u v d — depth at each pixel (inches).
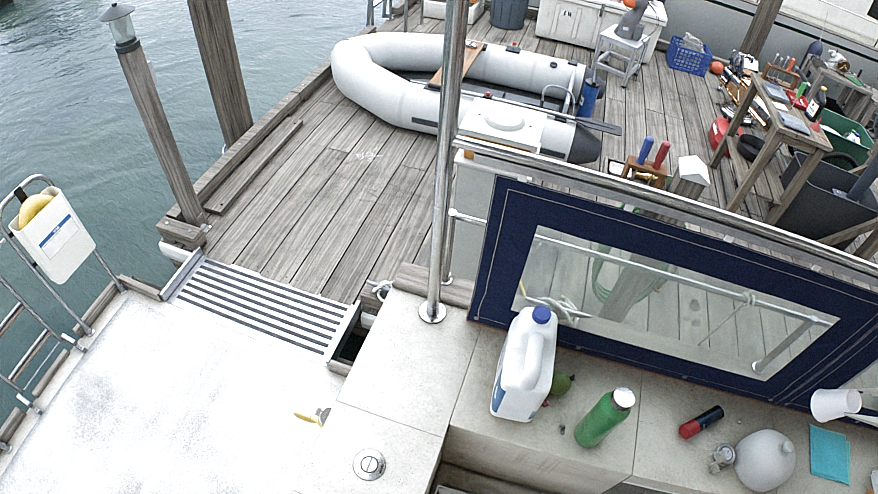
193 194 95.59
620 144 133.68
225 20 98.97
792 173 109.03
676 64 178.61
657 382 48.65
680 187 54.37
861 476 39.81
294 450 71.58
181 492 64.75
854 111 148.82
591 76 137.99
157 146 82.61
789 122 87.57
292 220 105.67
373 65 128.84
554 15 172.04
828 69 146.39
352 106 138.74
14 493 58.94
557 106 143.62
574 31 174.24
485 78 147.68
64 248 66.85
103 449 67.35
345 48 134.62
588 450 43.48
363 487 40.34
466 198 68.29
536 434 44.56
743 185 103.13
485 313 50.46
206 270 94.79
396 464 42.01
